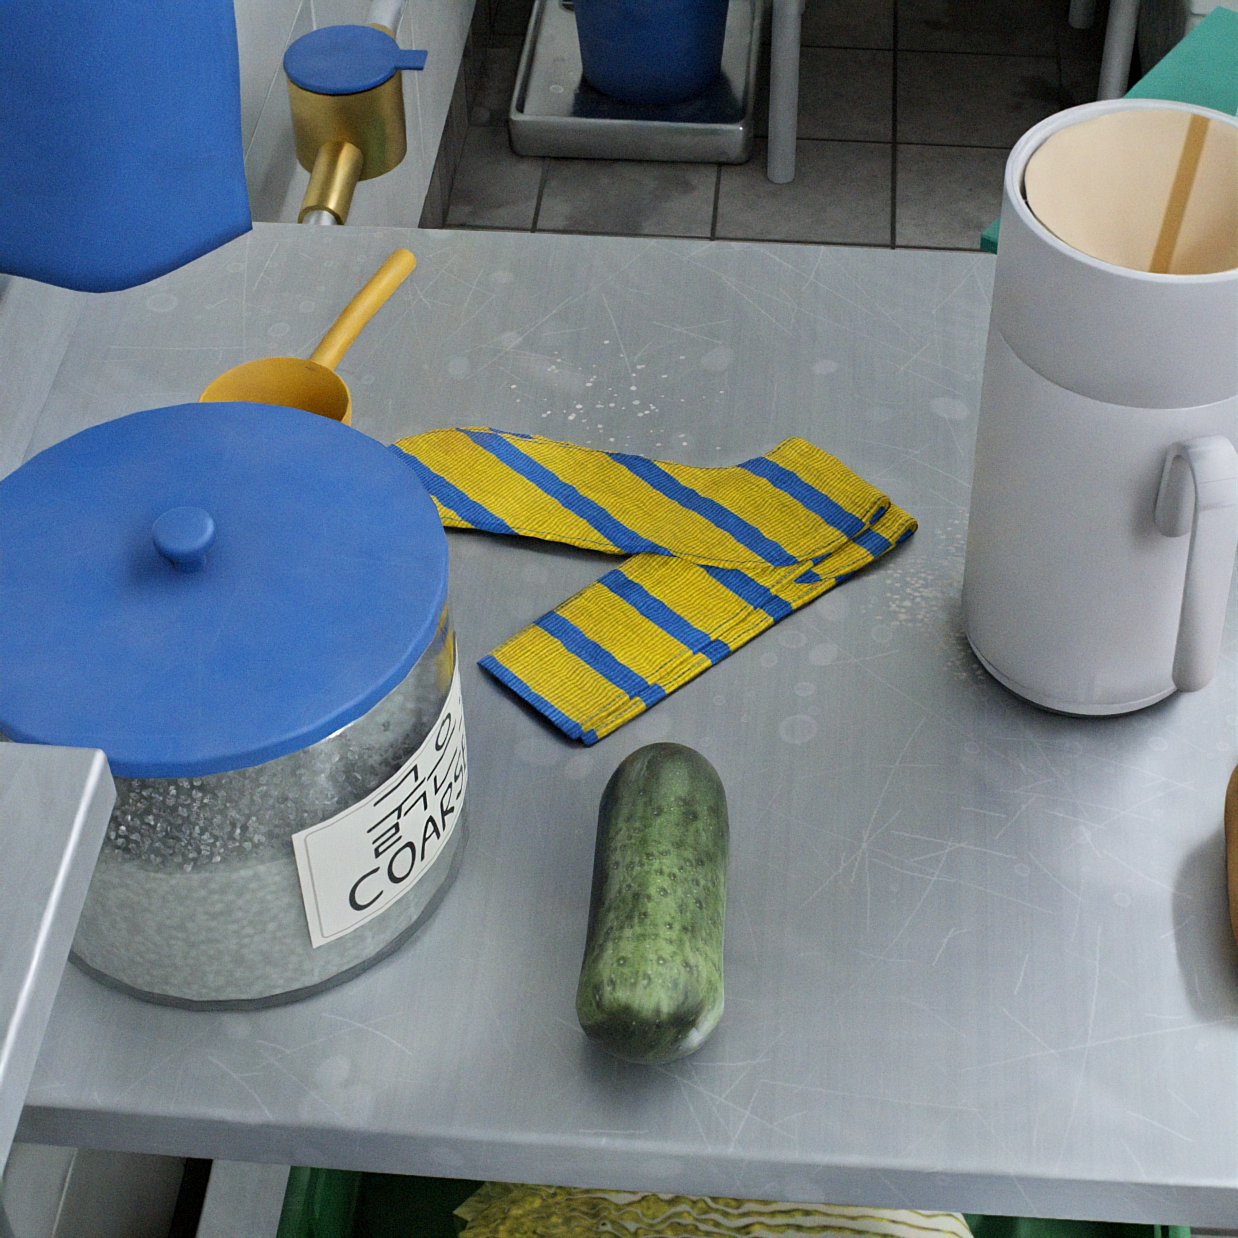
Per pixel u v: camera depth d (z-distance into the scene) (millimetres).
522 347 1195
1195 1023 904
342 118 1682
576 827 977
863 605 1064
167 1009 915
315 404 1112
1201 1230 1780
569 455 1126
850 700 1024
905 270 1236
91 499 892
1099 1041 899
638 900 886
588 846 970
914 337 1197
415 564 867
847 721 1016
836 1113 878
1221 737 1006
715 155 2748
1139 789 987
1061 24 2969
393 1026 908
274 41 1801
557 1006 914
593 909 905
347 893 884
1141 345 854
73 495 895
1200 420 881
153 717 815
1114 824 974
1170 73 1590
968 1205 879
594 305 1218
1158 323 845
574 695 1021
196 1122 885
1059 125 904
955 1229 1346
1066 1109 878
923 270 1236
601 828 933
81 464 908
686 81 2769
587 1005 873
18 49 976
